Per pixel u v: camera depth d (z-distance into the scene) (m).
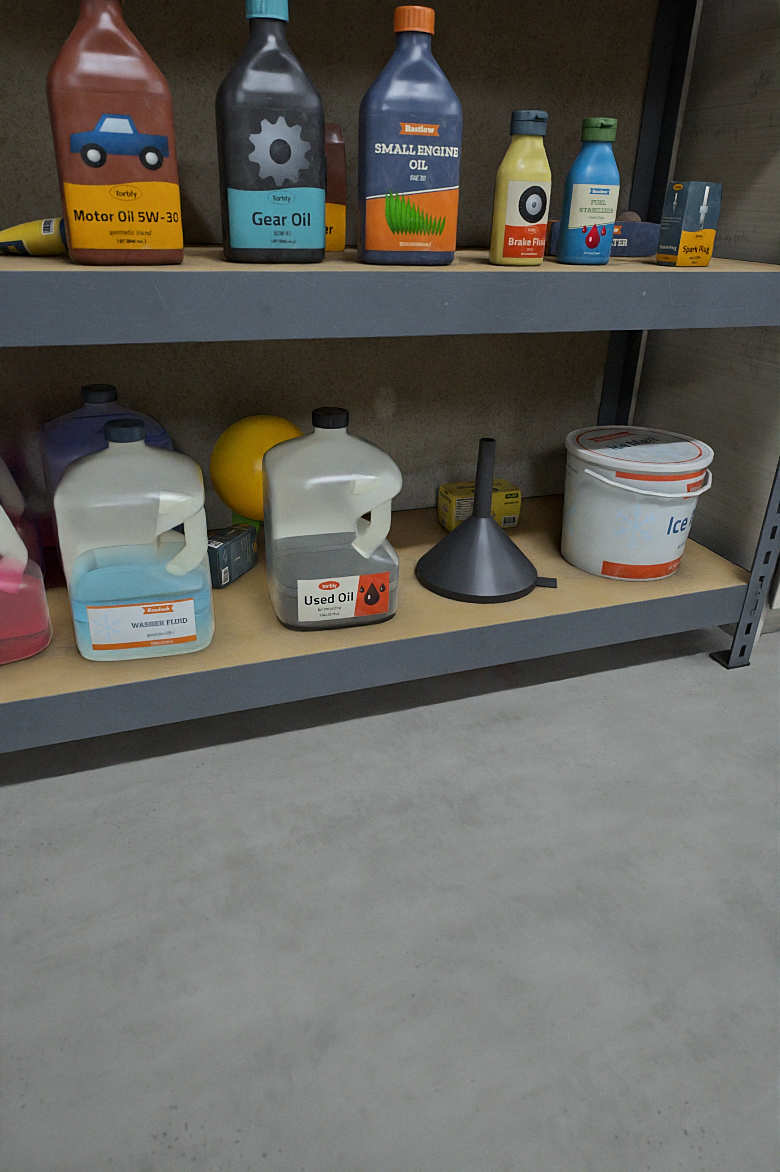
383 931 0.746
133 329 0.708
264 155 0.764
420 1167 0.566
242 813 0.882
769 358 1.139
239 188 0.770
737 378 1.200
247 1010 0.670
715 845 0.860
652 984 0.704
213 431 1.191
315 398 1.224
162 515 0.904
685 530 1.118
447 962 0.718
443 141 0.797
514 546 1.095
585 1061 0.639
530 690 1.121
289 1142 0.578
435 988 0.694
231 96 0.738
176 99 0.998
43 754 0.962
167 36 0.967
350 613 0.962
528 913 0.770
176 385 1.144
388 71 0.768
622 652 1.223
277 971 0.705
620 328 0.880
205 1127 0.586
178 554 0.929
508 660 1.031
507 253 0.869
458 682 1.133
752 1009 0.685
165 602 0.870
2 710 0.818
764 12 1.074
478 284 0.802
